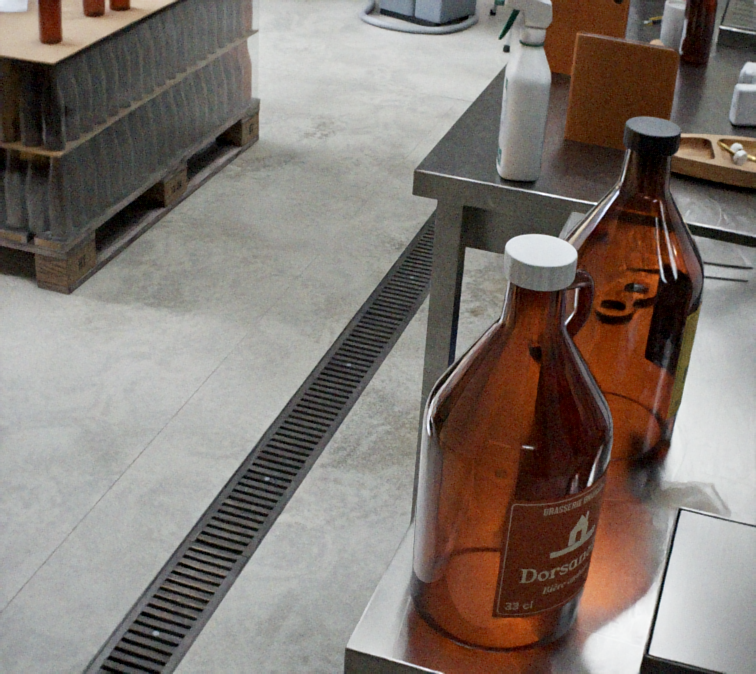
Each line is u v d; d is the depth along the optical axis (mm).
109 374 2786
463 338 3012
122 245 3312
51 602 2132
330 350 2932
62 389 2722
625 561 935
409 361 2906
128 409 2669
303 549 2300
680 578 894
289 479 2488
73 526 2316
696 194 1699
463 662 835
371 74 4729
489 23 5454
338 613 2155
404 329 3036
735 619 857
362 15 5350
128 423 2623
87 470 2471
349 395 2767
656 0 2640
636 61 1759
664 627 848
